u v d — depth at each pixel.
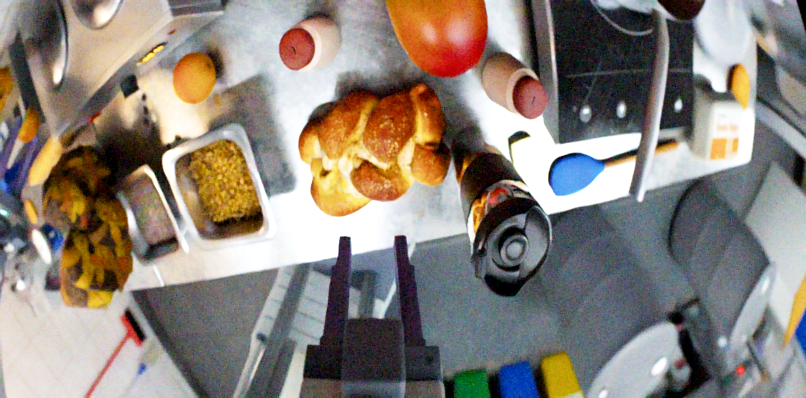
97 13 0.284
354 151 0.393
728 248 0.506
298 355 1.142
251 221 0.507
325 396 0.154
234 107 0.462
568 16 0.234
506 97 0.287
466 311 1.621
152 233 0.608
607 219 1.041
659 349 0.595
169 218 0.514
